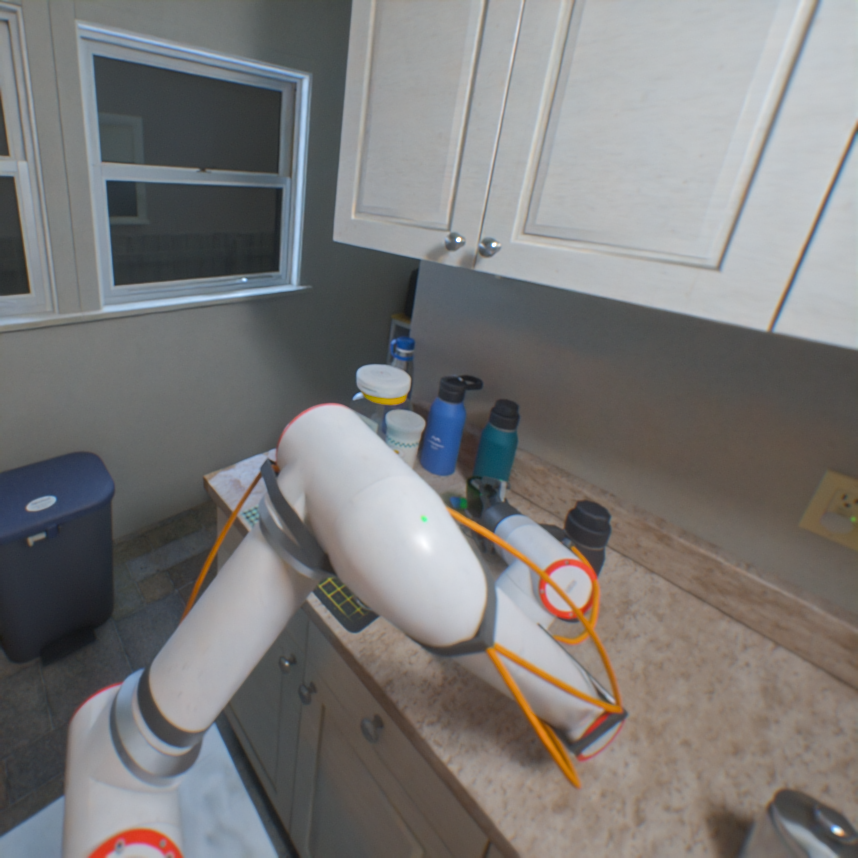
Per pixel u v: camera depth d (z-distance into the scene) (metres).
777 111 0.489
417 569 0.346
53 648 1.559
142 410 1.988
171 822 0.449
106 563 1.620
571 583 0.601
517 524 0.709
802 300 0.492
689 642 0.773
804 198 0.480
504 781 0.577
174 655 0.476
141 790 0.453
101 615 1.677
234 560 0.483
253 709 1.169
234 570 0.474
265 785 1.183
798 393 0.744
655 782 0.585
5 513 1.396
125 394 1.917
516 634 0.391
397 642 0.745
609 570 0.913
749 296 0.525
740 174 0.519
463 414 1.132
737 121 0.511
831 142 0.459
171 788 0.470
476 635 0.354
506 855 0.533
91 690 1.487
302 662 0.916
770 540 0.799
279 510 0.451
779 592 0.765
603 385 0.974
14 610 1.453
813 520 0.749
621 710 0.491
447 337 1.274
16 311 1.623
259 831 0.582
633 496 0.961
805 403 0.739
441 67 0.789
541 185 0.689
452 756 0.599
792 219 0.489
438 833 0.663
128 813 0.436
